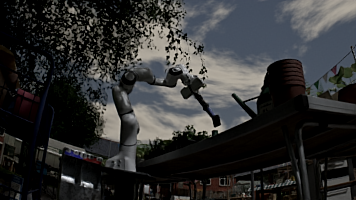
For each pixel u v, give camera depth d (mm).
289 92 847
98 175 2406
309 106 706
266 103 1006
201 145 1064
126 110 1625
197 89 1992
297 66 913
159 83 2029
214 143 989
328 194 2509
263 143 1106
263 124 799
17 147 10522
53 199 3144
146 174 1243
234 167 1663
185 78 2043
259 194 4392
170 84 2061
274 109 786
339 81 1144
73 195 1951
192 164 1561
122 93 1685
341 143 1165
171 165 1637
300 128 722
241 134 873
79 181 2180
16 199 696
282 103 768
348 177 2674
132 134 1492
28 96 964
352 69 1079
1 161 7868
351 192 2518
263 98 1033
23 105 926
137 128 1558
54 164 11327
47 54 955
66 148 2297
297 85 862
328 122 800
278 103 848
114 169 1231
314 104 721
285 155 1384
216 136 998
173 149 1365
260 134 983
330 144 1236
